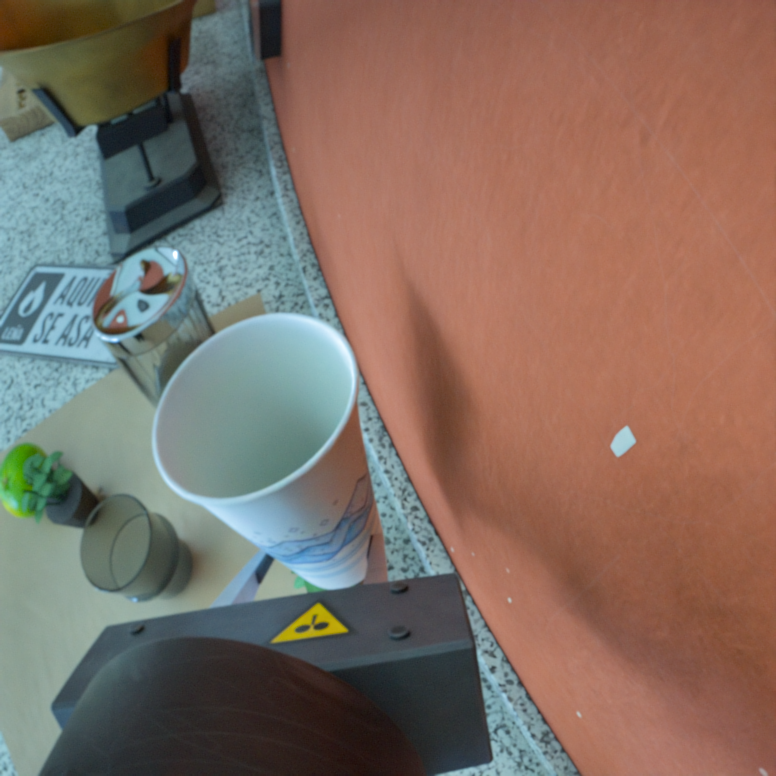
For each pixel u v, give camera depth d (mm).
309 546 193
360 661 113
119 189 231
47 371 240
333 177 217
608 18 50
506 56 70
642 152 65
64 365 254
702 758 178
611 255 85
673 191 66
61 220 217
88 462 280
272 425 197
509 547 241
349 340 390
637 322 90
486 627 428
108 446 295
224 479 176
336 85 148
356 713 88
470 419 197
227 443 174
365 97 129
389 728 97
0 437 203
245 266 383
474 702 135
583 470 138
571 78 64
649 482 115
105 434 292
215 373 146
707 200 63
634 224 76
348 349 157
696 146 58
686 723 172
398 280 193
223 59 319
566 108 70
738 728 142
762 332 70
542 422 144
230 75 334
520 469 177
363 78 122
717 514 101
